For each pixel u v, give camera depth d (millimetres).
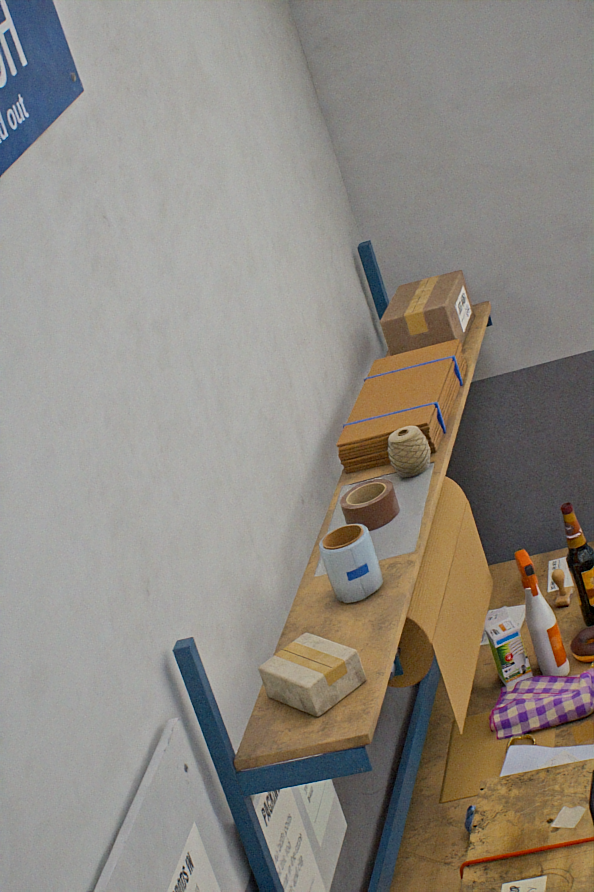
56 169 3101
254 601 3552
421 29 4522
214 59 3959
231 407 3643
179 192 3611
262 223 4041
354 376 4454
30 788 2610
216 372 3605
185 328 3499
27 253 2936
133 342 3258
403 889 3842
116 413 3132
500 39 4494
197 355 3529
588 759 3657
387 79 4582
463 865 3498
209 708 3134
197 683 3121
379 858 3830
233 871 3125
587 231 4624
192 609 3267
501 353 4784
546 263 4674
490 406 4842
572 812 3528
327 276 4410
